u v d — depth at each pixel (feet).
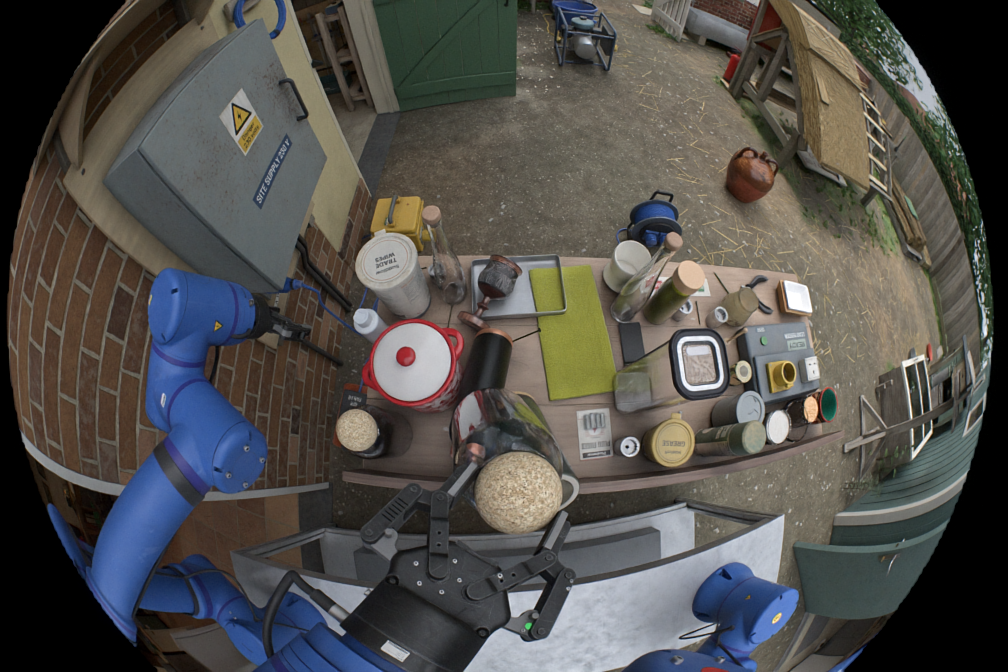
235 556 2.058
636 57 8.707
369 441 1.656
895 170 7.481
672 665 0.235
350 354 5.380
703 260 5.898
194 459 0.847
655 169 6.698
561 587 0.585
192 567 1.277
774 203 6.506
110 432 1.052
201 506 4.263
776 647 2.582
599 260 2.696
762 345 2.251
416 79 6.636
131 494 0.539
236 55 1.284
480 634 0.470
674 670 0.217
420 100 7.254
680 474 1.818
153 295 0.946
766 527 2.114
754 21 5.175
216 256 1.902
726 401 2.091
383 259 2.004
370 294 5.743
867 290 5.677
